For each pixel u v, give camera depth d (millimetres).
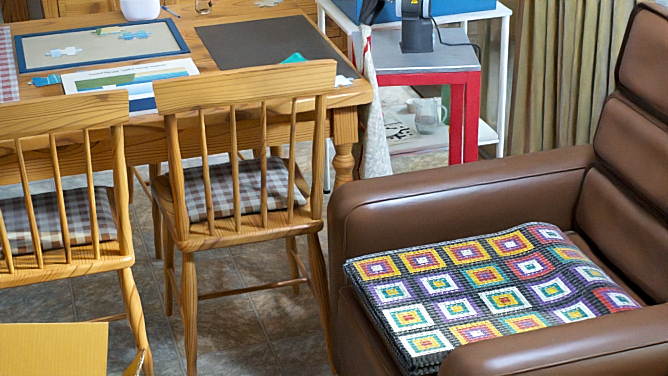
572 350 2075
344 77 2919
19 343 2486
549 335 2108
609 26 2973
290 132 2690
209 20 3391
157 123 2713
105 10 4721
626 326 2128
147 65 2926
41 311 3346
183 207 2730
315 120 2702
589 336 2103
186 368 3070
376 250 2688
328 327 2979
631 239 2518
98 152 2758
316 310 3315
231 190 2950
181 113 2744
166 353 3136
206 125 2754
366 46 2878
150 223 3826
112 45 3195
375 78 2898
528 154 2826
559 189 2775
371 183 2699
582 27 3105
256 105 2779
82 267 2688
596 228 2646
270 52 3118
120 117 2497
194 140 2820
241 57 3087
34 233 2613
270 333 3212
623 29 2894
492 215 2745
